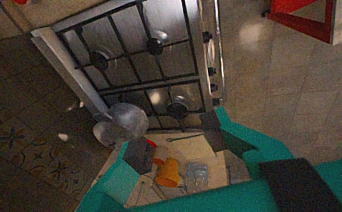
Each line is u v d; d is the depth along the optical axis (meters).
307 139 1.707
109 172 0.075
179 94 0.573
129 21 0.435
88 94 0.613
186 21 0.395
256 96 1.482
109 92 0.646
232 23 1.121
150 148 0.095
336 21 0.426
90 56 0.496
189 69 0.496
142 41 0.466
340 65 1.153
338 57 1.122
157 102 0.625
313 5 0.963
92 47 0.514
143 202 1.034
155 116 0.625
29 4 0.451
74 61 0.568
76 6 0.426
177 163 0.891
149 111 0.672
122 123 0.518
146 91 0.598
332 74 1.207
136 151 0.080
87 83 0.614
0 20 0.430
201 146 0.720
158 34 0.439
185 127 0.684
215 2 0.472
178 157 0.857
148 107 0.657
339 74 1.196
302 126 1.603
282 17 0.763
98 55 0.505
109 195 0.071
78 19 0.463
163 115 0.610
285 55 1.188
